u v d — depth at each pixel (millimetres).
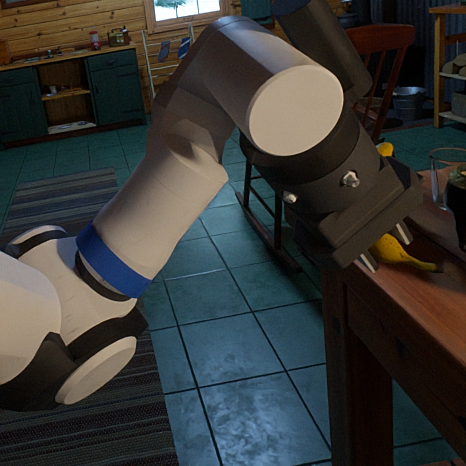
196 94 381
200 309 1944
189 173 337
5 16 4853
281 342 1700
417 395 637
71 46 4954
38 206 3231
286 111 284
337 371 905
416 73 4075
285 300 1912
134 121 4812
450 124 3456
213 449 1353
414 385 640
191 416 1469
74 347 344
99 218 386
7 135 4701
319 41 316
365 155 346
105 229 373
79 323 355
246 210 2570
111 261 364
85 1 4867
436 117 3417
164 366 1682
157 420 1469
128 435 1435
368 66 3862
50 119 5130
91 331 351
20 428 1523
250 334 1763
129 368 1692
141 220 357
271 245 2241
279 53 292
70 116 5137
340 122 328
